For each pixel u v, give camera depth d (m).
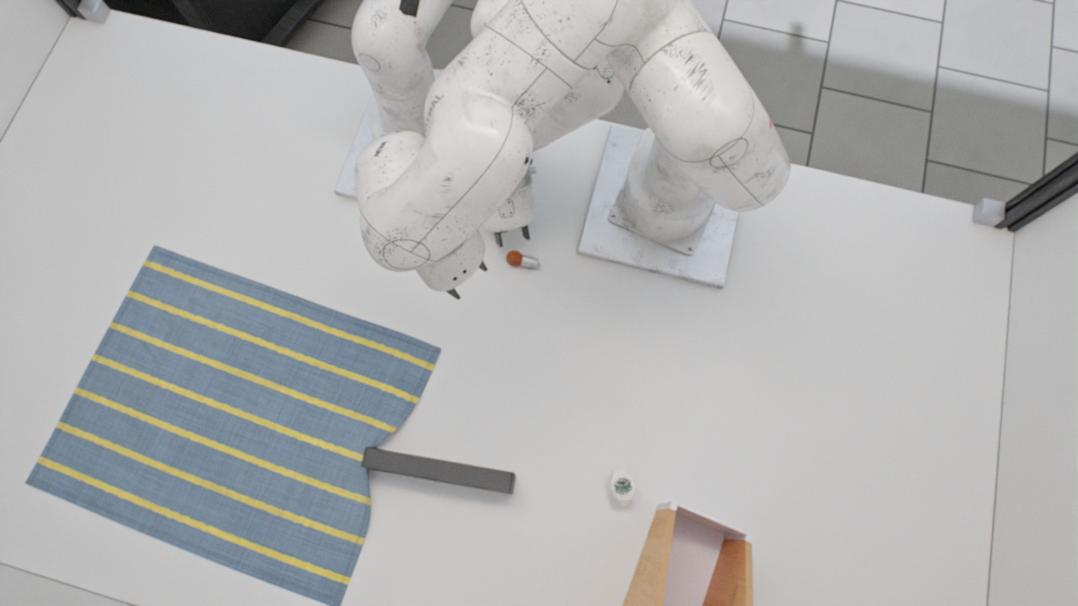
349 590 0.853
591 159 1.026
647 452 0.899
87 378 0.935
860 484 0.884
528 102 0.525
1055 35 1.953
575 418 0.913
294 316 0.958
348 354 0.941
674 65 0.524
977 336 0.940
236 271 0.980
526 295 0.965
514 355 0.939
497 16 0.515
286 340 0.948
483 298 0.964
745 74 1.925
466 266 0.682
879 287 0.962
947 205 0.998
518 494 0.885
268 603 0.850
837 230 0.988
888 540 0.863
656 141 0.819
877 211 0.996
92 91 1.072
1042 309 0.878
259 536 0.872
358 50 0.770
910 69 1.925
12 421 0.920
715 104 0.515
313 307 0.961
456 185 0.519
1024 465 0.837
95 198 1.017
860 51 1.944
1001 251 0.976
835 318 0.950
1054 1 1.988
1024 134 1.860
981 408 0.911
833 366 0.930
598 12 0.478
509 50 0.503
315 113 1.055
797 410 0.913
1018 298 0.936
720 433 0.905
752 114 0.528
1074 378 0.788
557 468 0.894
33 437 0.913
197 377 0.934
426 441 0.906
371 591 0.853
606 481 0.889
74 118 1.058
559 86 0.521
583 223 0.996
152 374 0.936
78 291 0.974
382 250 0.564
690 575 0.848
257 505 0.883
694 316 0.953
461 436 0.908
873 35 1.959
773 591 0.847
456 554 0.864
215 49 1.092
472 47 0.526
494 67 0.512
